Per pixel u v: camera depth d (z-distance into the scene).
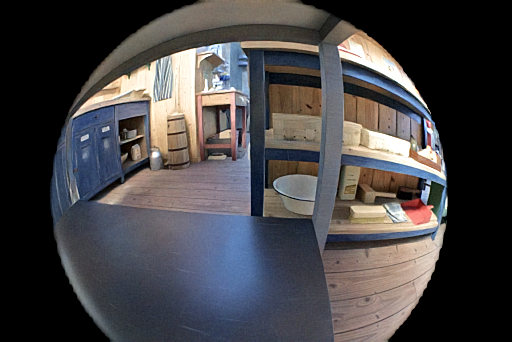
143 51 0.348
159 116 1.865
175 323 0.256
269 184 1.097
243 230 0.524
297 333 0.243
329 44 0.308
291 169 1.050
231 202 1.191
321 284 0.340
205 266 0.399
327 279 0.620
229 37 0.336
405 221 0.676
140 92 1.579
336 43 0.286
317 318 0.266
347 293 0.541
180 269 0.385
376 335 0.317
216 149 2.196
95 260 0.355
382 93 0.721
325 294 0.315
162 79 1.609
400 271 0.553
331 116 0.398
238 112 3.646
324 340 0.218
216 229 0.528
